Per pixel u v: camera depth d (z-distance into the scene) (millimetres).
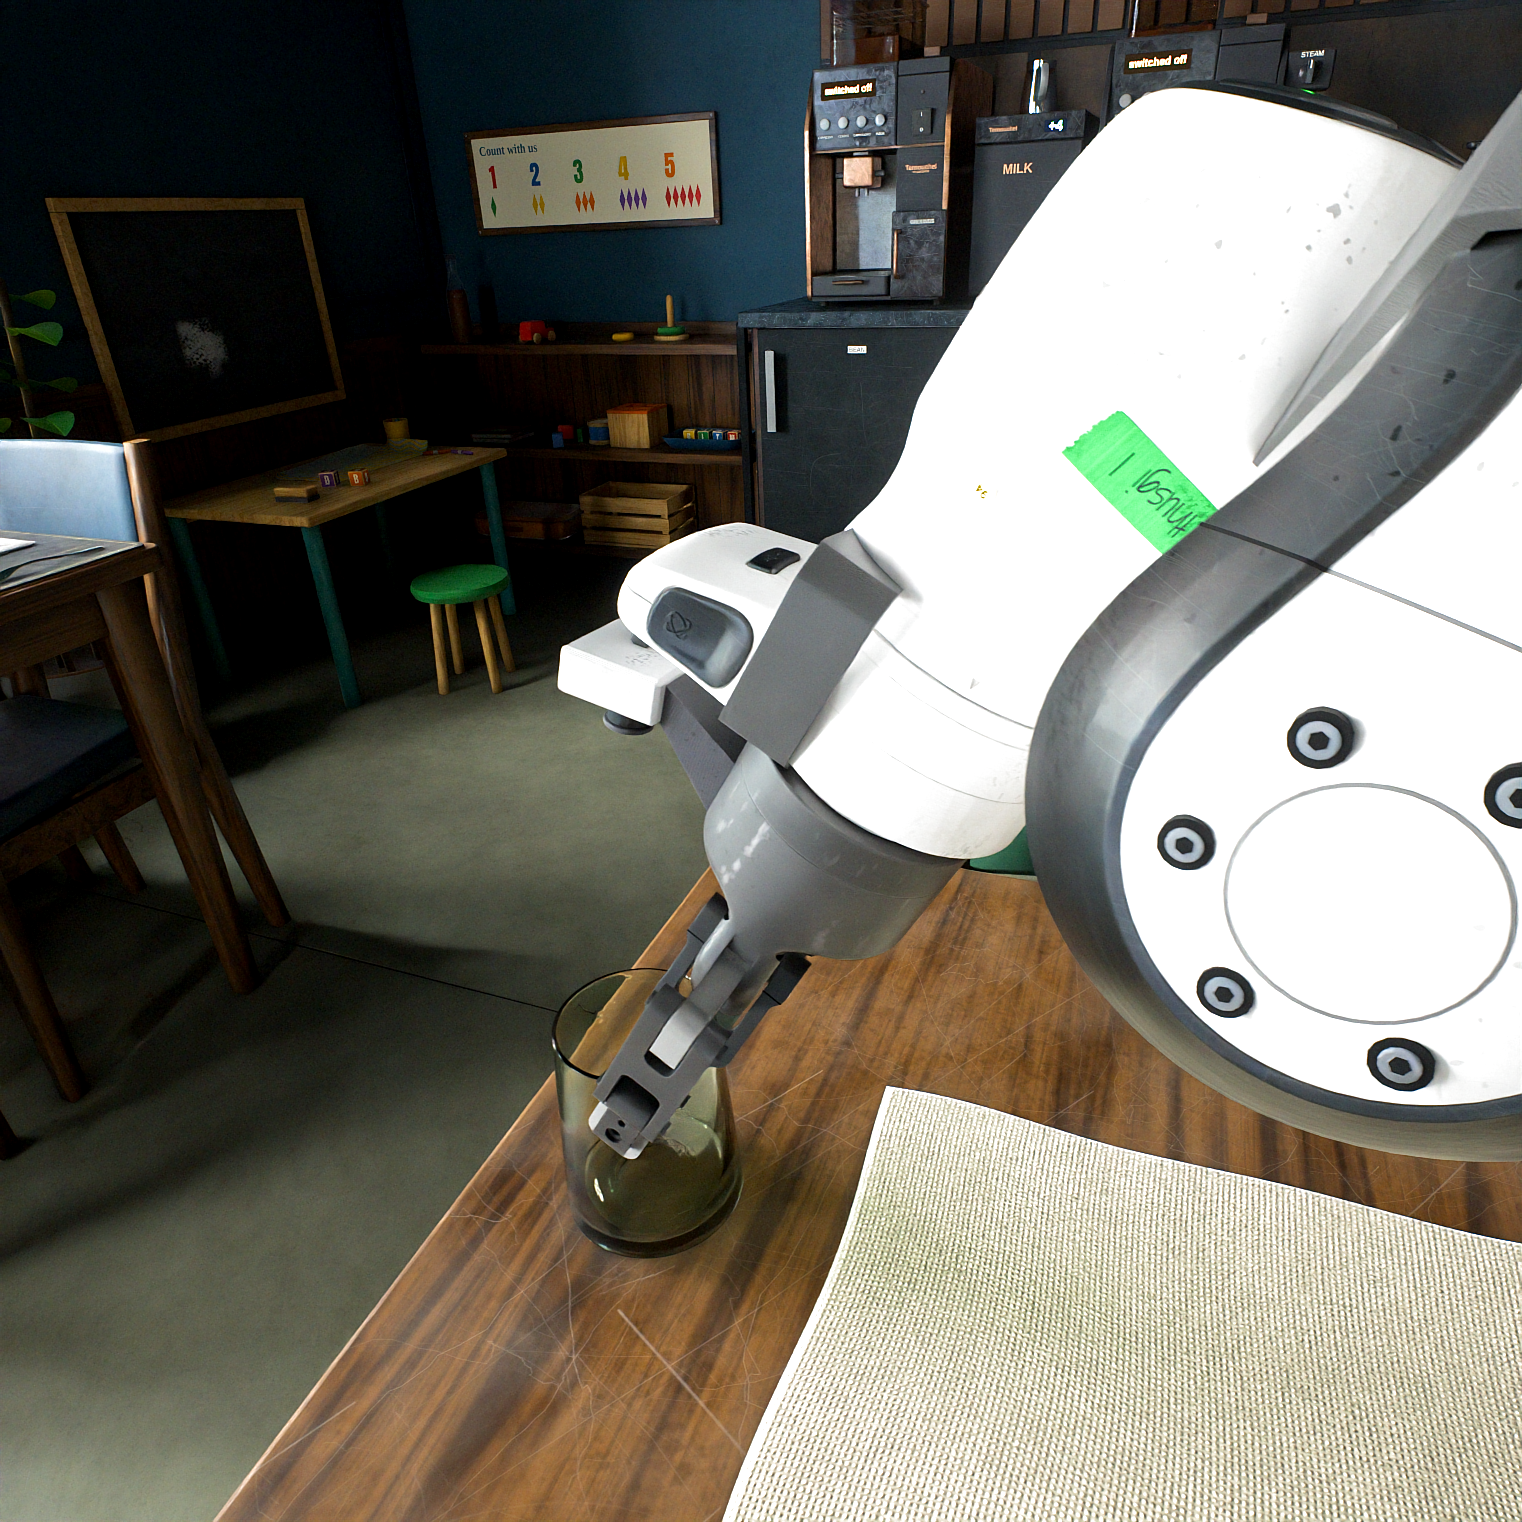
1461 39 2417
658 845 2074
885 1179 432
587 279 3463
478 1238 416
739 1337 374
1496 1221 403
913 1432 342
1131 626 146
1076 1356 362
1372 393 125
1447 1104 128
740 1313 382
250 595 3042
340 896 1961
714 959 309
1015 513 220
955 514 231
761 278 3253
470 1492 332
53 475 1592
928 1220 414
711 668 279
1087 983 536
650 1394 357
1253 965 132
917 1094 472
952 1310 379
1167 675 137
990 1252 400
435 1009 1664
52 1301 1229
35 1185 1383
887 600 238
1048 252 211
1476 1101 126
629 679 311
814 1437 342
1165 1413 344
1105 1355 362
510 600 3338
